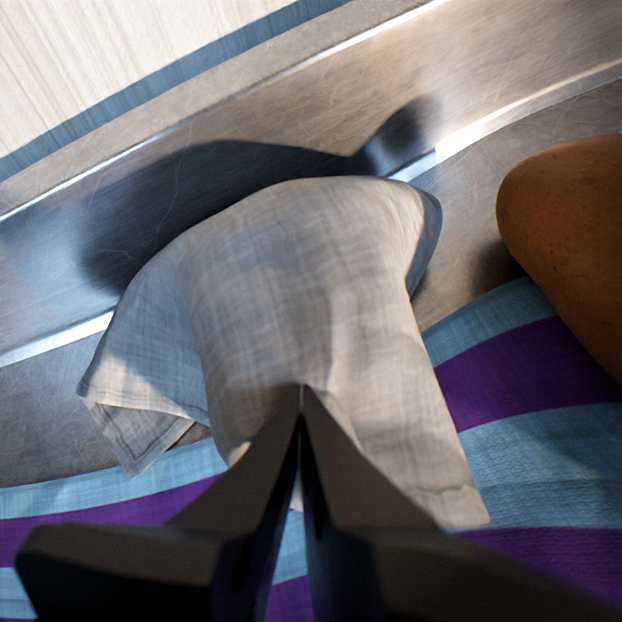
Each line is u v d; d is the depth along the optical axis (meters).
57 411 0.248
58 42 0.196
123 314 0.211
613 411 0.120
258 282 0.130
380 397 0.102
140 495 0.196
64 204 0.202
